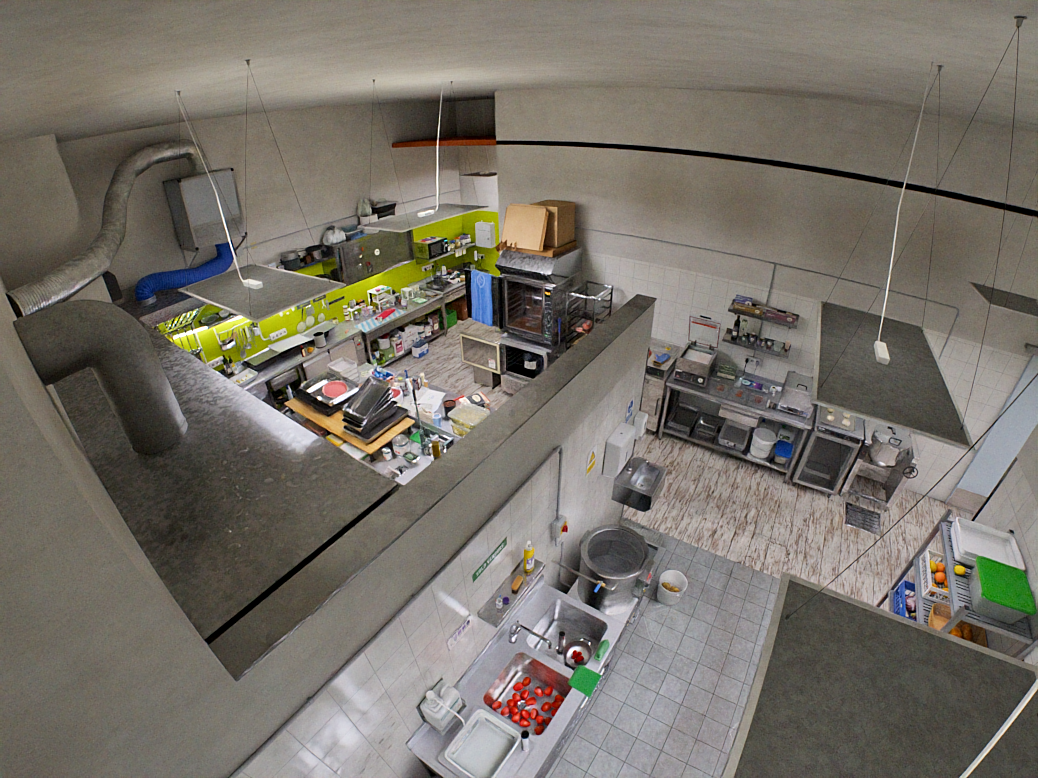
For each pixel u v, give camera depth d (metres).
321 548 1.517
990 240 3.277
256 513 1.628
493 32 1.768
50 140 2.636
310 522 1.601
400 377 5.528
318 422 4.589
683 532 4.511
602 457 3.438
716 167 4.544
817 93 3.211
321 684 1.426
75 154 3.485
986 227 3.256
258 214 5.470
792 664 0.720
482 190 8.320
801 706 0.651
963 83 1.638
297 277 2.728
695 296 5.385
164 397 1.910
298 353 6.232
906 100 2.626
